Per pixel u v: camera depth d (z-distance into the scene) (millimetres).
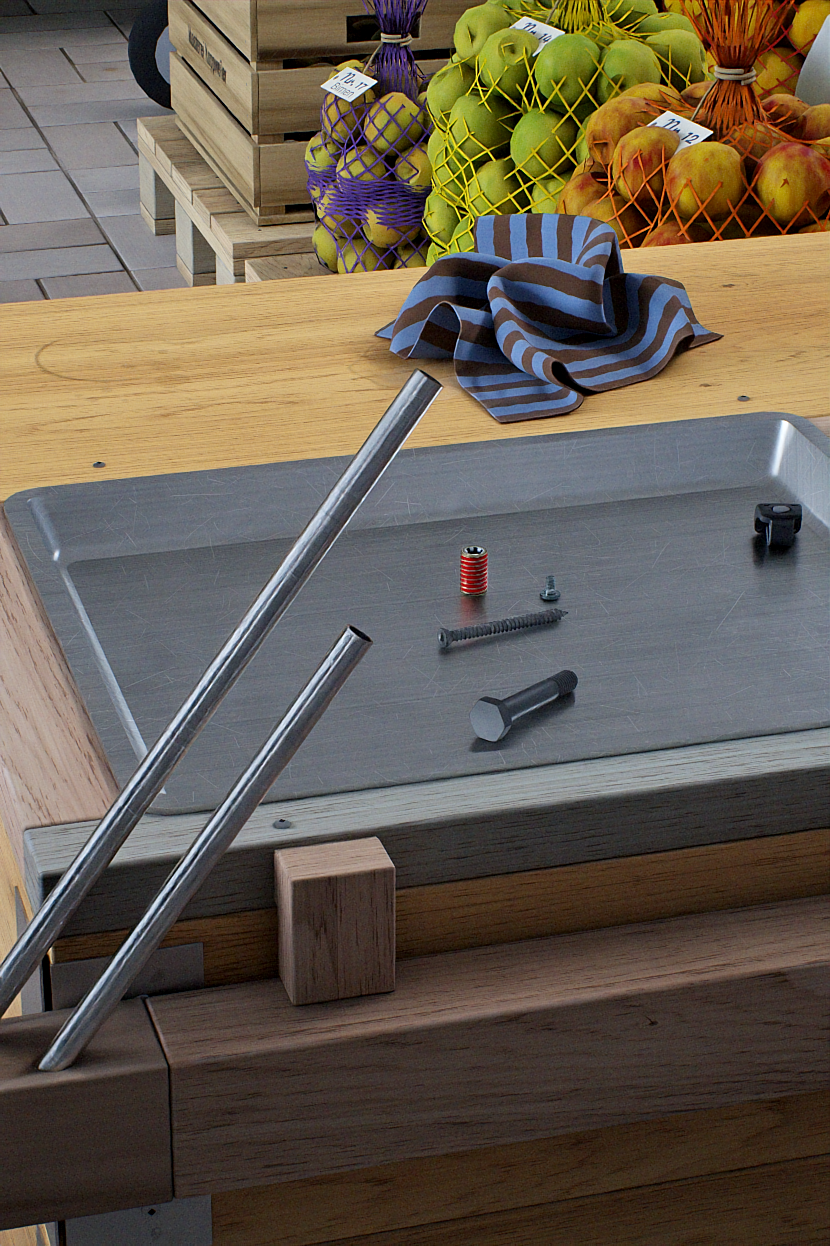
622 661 1588
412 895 1373
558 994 1351
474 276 1987
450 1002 1344
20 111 4658
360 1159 1349
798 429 1806
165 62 4588
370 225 3309
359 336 1972
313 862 1326
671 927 1406
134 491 1719
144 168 4077
